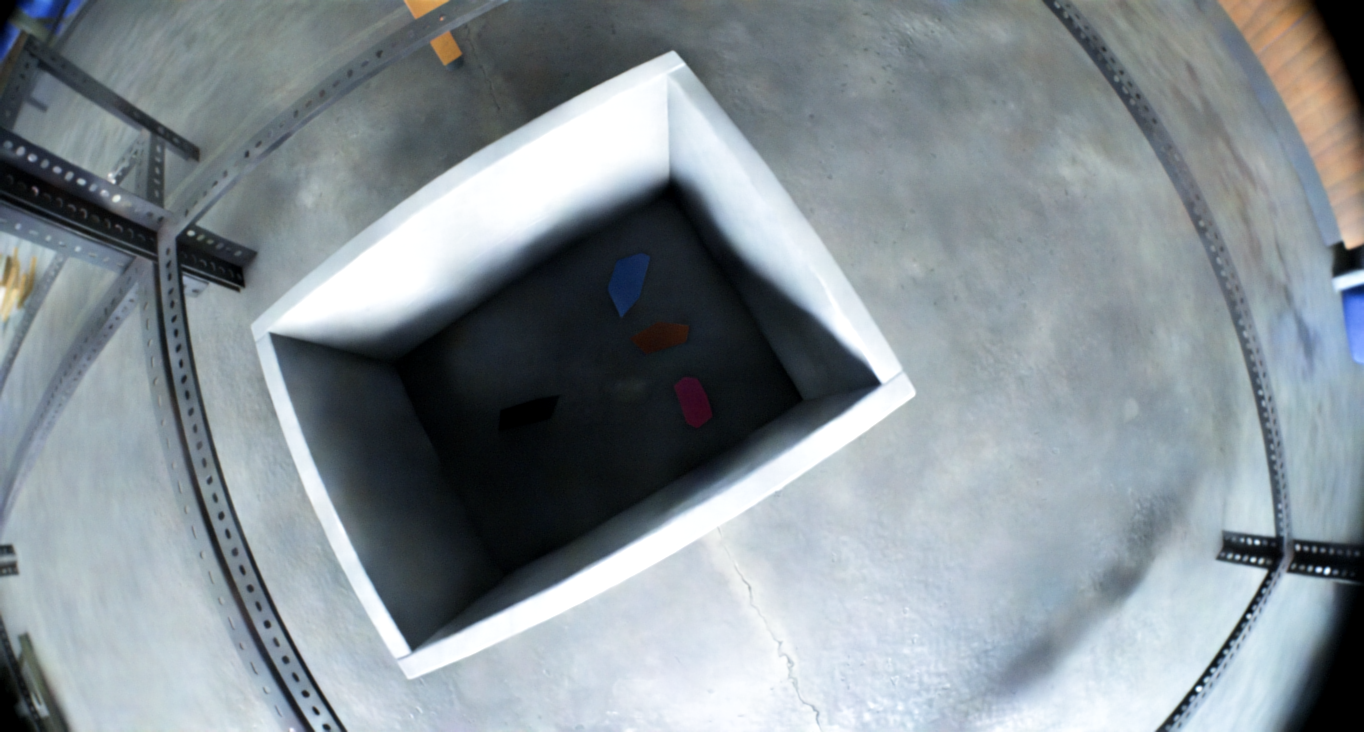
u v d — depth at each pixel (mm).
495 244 422
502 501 487
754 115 557
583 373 503
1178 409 493
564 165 371
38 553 484
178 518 502
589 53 576
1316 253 521
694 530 284
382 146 566
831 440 289
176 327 364
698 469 463
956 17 583
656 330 506
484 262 439
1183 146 555
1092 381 504
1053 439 496
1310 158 483
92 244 320
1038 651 458
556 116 322
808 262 305
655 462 490
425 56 586
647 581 489
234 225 561
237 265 541
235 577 328
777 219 309
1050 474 490
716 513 285
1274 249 524
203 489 340
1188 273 521
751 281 441
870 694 462
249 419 520
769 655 474
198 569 491
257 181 569
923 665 465
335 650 478
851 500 495
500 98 569
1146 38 593
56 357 549
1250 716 369
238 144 583
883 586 481
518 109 566
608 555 285
